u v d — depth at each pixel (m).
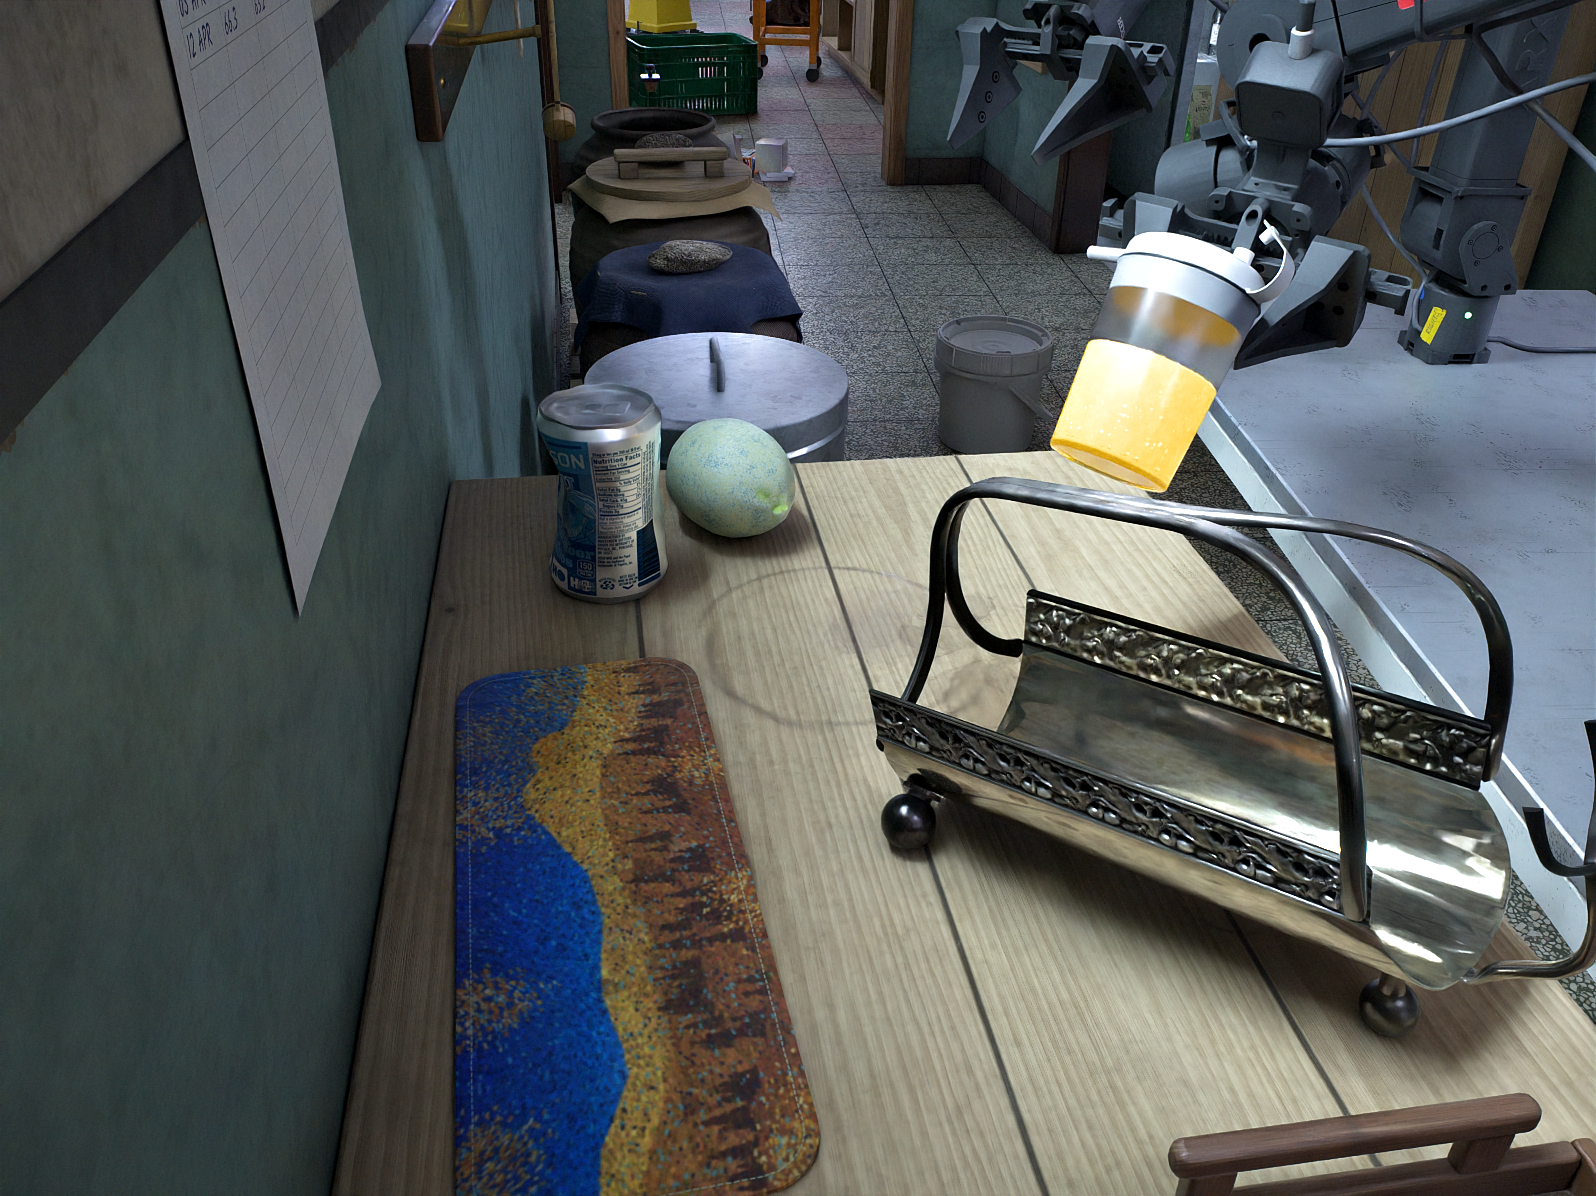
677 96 5.826
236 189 0.403
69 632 0.261
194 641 0.337
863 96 6.416
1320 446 0.920
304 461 0.464
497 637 0.726
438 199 0.942
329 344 0.525
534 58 3.051
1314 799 0.537
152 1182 0.286
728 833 0.588
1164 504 0.491
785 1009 0.503
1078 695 0.617
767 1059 0.482
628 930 0.536
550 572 0.771
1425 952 0.478
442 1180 0.440
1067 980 0.522
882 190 4.844
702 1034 0.492
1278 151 0.690
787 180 4.932
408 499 0.711
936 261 4.097
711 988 0.511
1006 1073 0.483
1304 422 0.956
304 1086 0.417
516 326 1.742
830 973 0.522
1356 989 0.522
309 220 0.505
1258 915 0.471
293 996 0.411
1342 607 0.788
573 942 0.530
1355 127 0.738
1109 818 0.491
